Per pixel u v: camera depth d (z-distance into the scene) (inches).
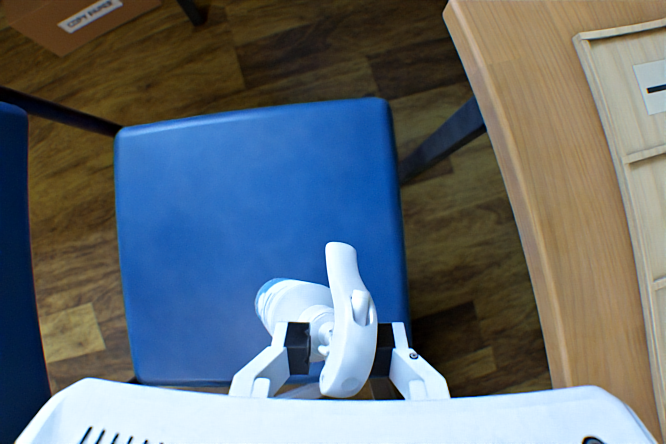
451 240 38.05
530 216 8.84
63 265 39.18
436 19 38.33
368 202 20.25
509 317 37.77
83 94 39.36
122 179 20.64
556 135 8.74
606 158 8.69
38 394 13.67
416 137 38.26
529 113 8.77
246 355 20.33
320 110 20.41
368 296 5.37
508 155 9.01
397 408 4.06
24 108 14.99
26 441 3.28
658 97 8.41
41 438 3.36
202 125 20.55
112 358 38.90
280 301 7.63
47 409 3.73
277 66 38.74
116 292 38.95
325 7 38.68
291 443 3.66
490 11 8.82
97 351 38.96
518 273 37.80
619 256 8.65
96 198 39.14
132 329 20.60
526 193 8.80
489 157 38.02
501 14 8.81
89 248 39.10
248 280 20.37
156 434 3.67
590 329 8.66
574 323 8.67
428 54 38.32
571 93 8.74
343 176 20.30
